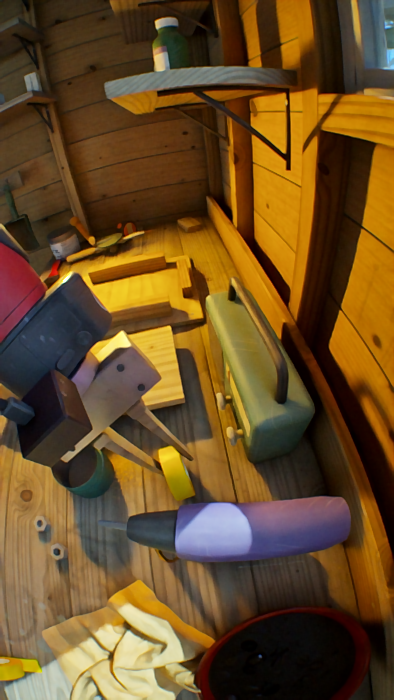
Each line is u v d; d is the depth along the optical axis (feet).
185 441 1.200
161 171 2.635
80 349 0.593
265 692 0.307
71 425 0.414
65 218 2.828
